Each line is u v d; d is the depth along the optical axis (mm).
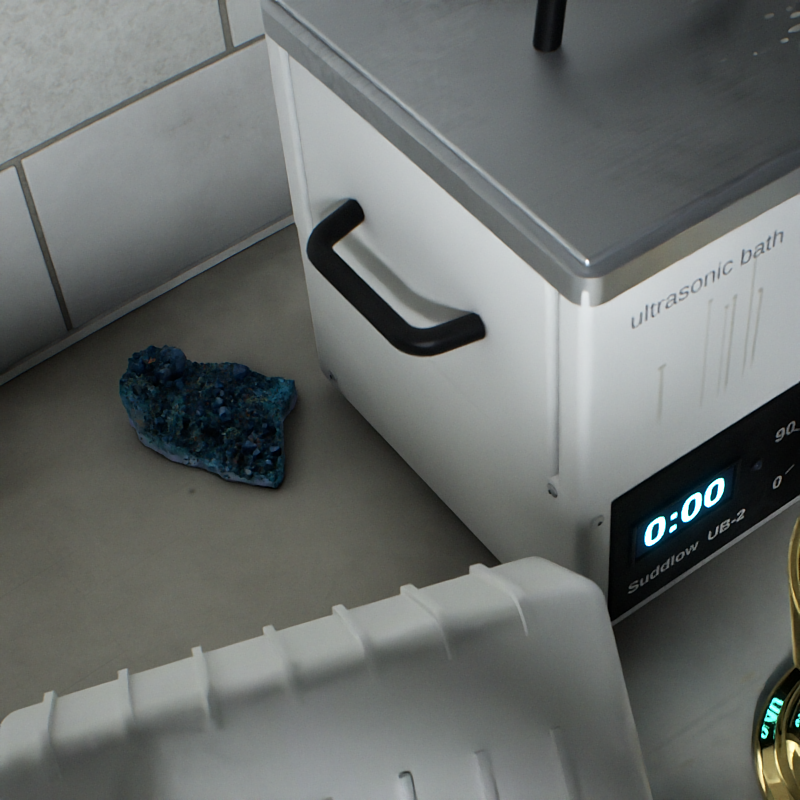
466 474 608
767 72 500
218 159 693
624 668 620
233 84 669
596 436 515
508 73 499
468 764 498
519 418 542
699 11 516
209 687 476
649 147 480
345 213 550
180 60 642
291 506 659
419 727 492
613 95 493
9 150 617
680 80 497
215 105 671
